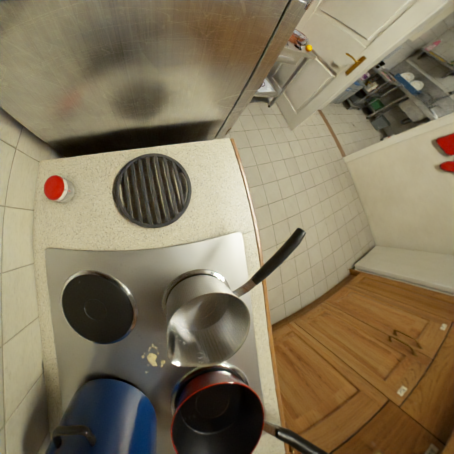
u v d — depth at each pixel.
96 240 0.297
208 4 0.129
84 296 0.224
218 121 0.387
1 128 0.243
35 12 0.100
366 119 1.764
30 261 0.251
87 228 0.307
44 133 0.315
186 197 0.344
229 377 0.125
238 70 0.231
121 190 0.349
